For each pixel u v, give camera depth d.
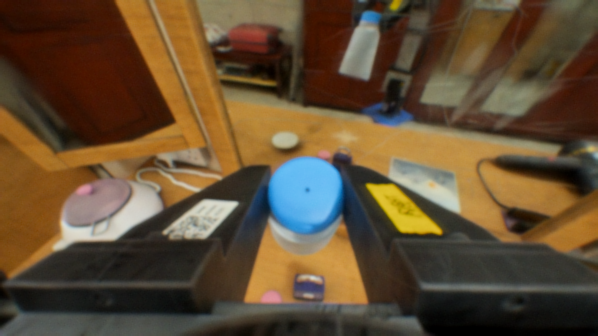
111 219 0.410
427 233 0.060
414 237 0.058
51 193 0.777
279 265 0.434
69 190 0.826
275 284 0.409
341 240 0.471
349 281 0.412
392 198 0.079
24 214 0.722
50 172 0.762
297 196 0.097
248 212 0.072
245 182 0.094
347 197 0.099
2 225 0.679
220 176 0.607
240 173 0.105
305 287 0.355
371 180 0.095
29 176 0.714
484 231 0.061
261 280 0.414
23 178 0.701
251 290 0.401
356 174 0.102
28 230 0.740
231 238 0.058
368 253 0.066
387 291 0.050
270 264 0.435
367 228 0.067
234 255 0.058
